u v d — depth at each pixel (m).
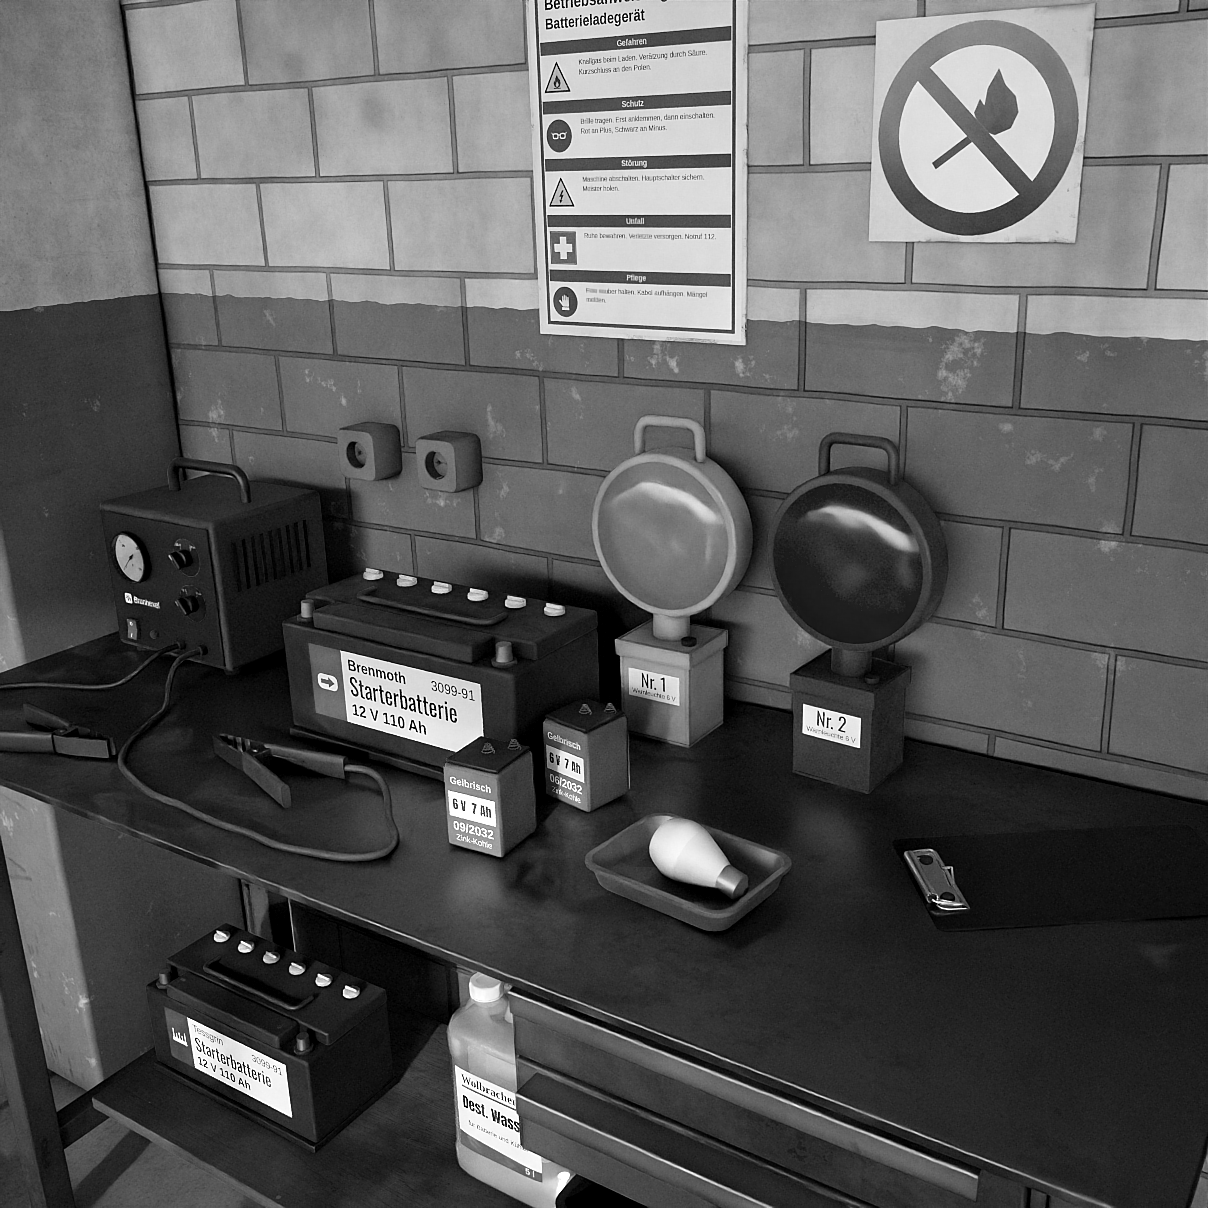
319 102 1.779
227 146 1.898
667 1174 1.096
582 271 1.619
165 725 1.631
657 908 1.190
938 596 1.343
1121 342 1.297
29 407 1.906
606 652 1.777
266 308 1.950
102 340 1.991
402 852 1.313
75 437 1.978
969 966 1.104
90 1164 2.083
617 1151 1.123
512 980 1.110
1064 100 1.260
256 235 1.918
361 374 1.881
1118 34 1.221
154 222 2.032
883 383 1.447
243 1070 1.878
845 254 1.429
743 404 1.552
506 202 1.656
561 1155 1.218
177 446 2.139
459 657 1.398
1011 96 1.285
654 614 1.529
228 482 1.911
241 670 1.798
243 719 1.643
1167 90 1.212
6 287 1.848
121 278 2.002
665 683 1.518
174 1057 1.978
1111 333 1.300
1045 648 1.432
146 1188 2.031
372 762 1.514
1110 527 1.355
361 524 1.969
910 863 1.244
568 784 1.388
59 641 2.009
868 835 1.321
